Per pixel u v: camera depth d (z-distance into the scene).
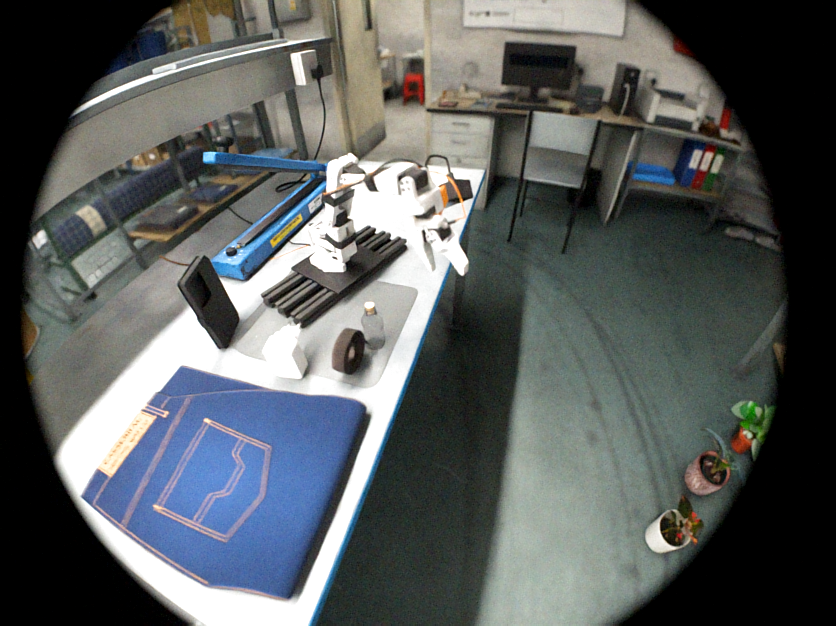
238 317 0.692
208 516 0.389
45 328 1.877
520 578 0.942
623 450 1.213
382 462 1.246
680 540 0.826
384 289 0.747
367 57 3.259
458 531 1.059
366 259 0.773
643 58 2.070
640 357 1.528
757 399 1.287
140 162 3.785
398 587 0.946
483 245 2.275
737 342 1.542
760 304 1.730
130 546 0.376
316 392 0.560
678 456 1.168
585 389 1.425
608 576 0.911
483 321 1.755
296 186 1.196
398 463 1.240
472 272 2.064
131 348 0.649
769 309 1.693
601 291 1.882
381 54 5.305
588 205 2.647
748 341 1.538
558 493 1.123
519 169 2.901
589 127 1.646
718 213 2.345
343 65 2.929
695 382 1.400
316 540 0.397
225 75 0.700
